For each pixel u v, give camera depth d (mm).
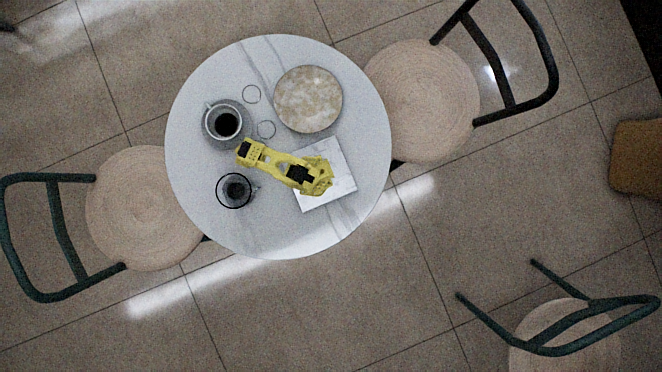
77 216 2090
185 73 2107
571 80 2140
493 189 2126
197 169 1386
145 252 1638
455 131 1663
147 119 2101
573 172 2134
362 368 2106
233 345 2096
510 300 2121
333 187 1378
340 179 1379
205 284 2097
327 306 2106
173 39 2108
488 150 2128
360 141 1395
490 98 2131
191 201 1384
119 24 2104
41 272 2084
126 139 2099
